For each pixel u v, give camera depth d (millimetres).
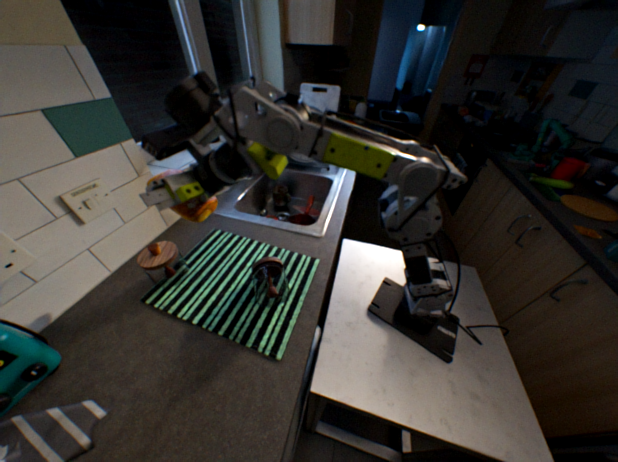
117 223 575
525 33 1784
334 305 567
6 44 350
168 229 730
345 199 916
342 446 946
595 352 678
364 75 2812
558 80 1716
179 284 563
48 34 397
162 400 383
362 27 2523
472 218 1542
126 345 449
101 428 352
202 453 335
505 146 1496
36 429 345
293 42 1292
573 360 734
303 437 964
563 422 725
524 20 1834
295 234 734
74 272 503
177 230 728
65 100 431
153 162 782
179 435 349
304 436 967
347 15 1492
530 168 1246
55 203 448
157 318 495
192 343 457
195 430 355
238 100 226
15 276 413
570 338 757
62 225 465
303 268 618
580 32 1415
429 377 449
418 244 344
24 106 382
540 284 914
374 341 500
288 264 628
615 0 1098
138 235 639
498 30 2239
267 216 975
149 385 399
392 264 683
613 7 1248
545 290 886
